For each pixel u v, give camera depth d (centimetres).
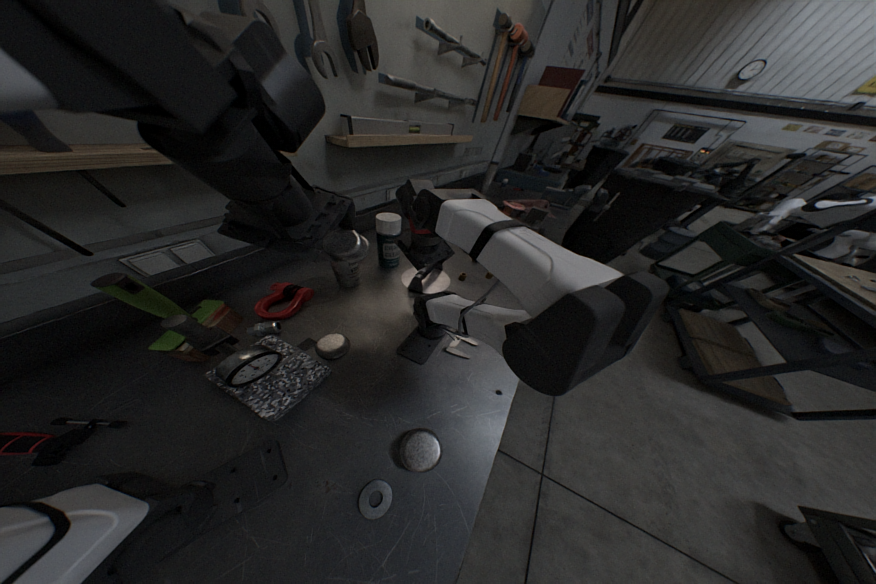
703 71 545.8
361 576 23.2
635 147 694.7
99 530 14.3
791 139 560.4
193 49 9.0
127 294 26.7
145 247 36.9
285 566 23.1
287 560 23.4
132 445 28.7
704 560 81.0
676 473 101.6
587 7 148.7
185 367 37.0
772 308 141.2
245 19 11.9
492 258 20.2
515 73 113.0
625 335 16.2
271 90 13.7
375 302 54.8
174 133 11.3
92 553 14.2
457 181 137.7
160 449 28.8
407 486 29.2
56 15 6.3
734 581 78.1
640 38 551.4
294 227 22.3
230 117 12.5
